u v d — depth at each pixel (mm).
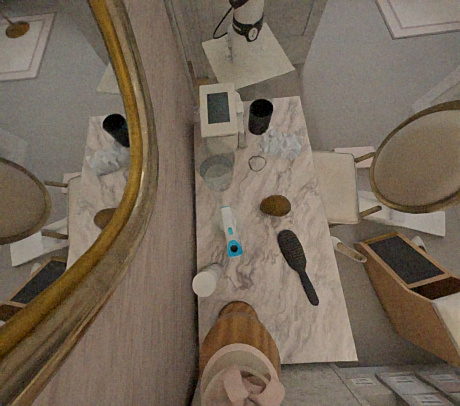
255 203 564
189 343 448
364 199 1303
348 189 858
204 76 1689
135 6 302
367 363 1051
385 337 1080
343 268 1193
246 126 640
